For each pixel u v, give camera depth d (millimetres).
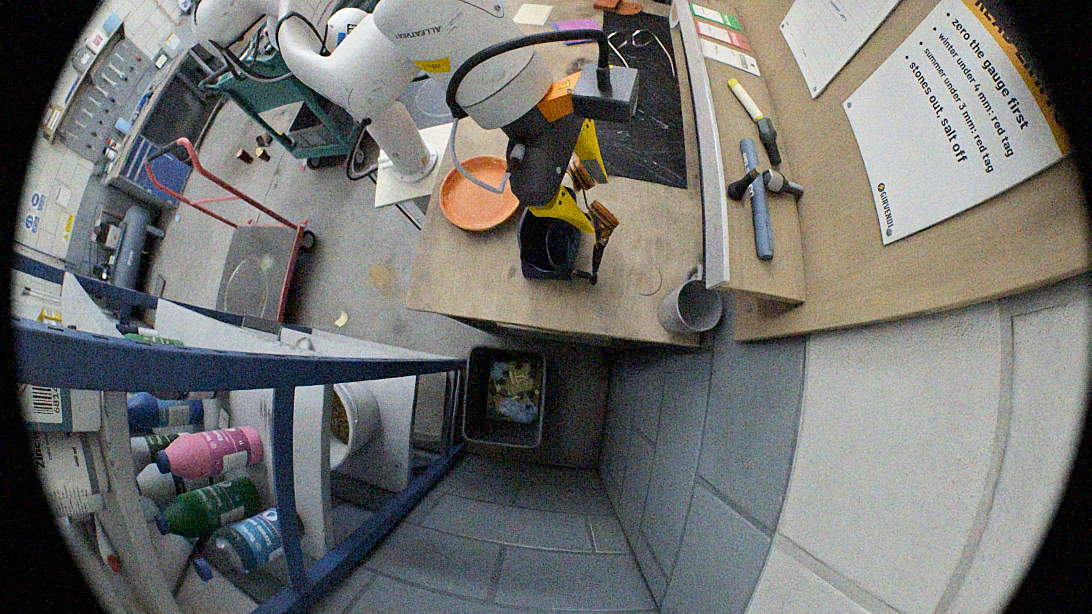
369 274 1432
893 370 153
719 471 392
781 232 269
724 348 455
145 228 1223
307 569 306
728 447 386
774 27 259
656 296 551
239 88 752
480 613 378
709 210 279
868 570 105
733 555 290
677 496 504
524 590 467
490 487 970
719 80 304
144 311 1355
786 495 245
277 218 1116
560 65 644
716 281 256
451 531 646
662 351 751
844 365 212
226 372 206
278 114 1648
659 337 539
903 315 138
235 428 364
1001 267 51
